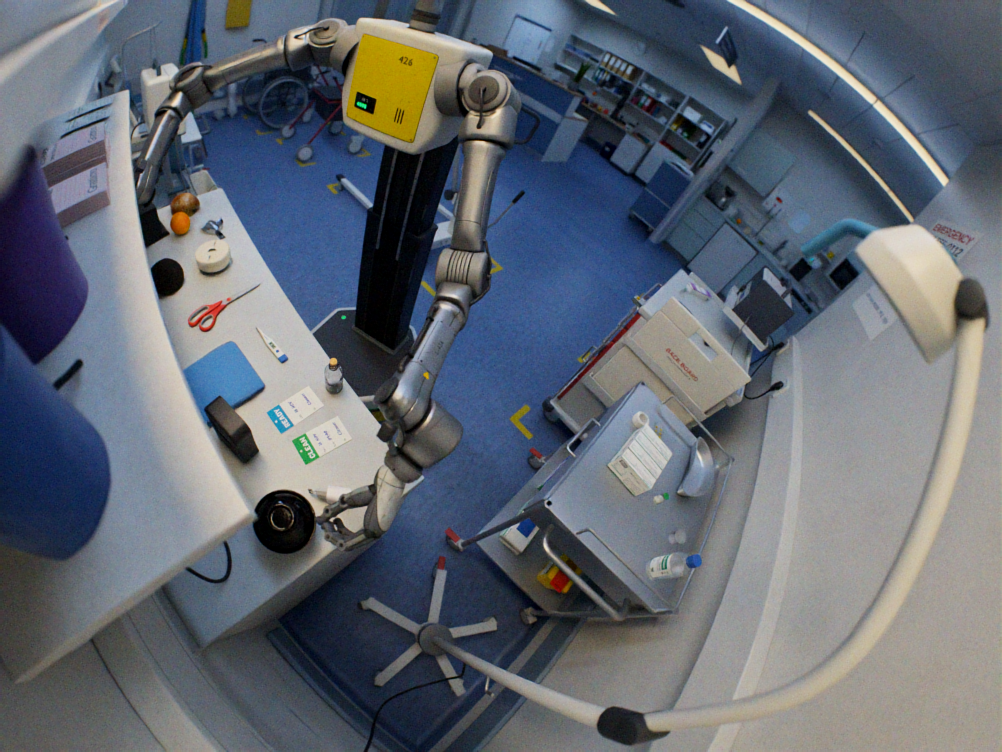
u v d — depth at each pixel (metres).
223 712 0.221
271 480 0.568
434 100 0.625
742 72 2.978
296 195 2.331
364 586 1.214
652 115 5.304
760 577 0.573
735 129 2.799
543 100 4.000
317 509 0.577
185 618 0.360
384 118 0.667
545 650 1.045
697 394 1.291
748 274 3.784
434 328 0.593
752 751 0.271
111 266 0.235
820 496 0.652
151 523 0.162
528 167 4.217
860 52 0.771
